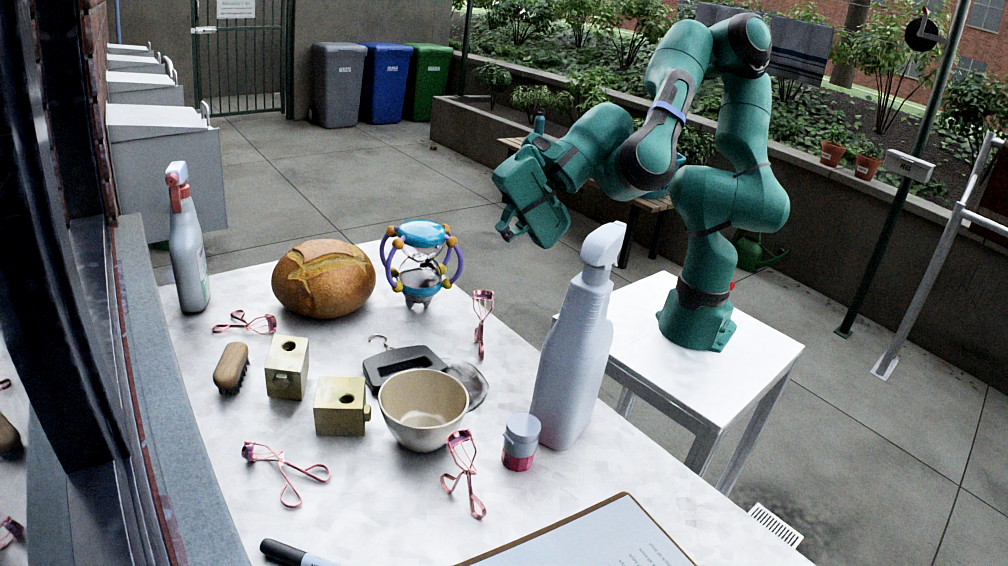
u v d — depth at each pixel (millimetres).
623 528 585
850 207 2991
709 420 945
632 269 3204
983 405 2288
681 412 993
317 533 533
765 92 1009
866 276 2633
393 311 945
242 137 4818
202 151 1091
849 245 3046
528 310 2644
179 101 1563
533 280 2925
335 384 680
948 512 1637
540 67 5363
